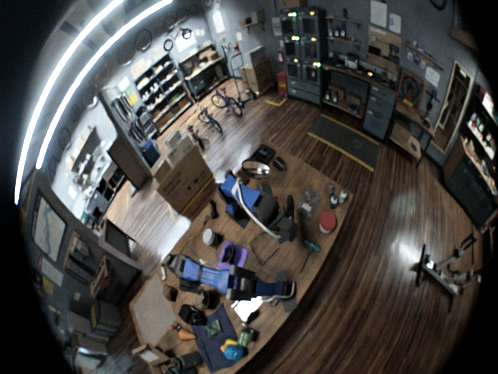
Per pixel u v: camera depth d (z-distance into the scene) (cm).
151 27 271.8
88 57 128.6
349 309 100.2
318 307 113.3
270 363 89.7
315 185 96.8
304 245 77.6
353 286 112.0
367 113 194.3
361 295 102.9
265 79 368.2
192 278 38.4
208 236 82.6
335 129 241.9
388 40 117.8
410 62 103.8
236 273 37.9
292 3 180.2
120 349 74.7
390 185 154.3
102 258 105.2
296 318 113.2
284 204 95.4
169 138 181.5
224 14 336.0
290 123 279.8
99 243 102.2
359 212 153.7
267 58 357.1
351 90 239.3
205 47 459.8
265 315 61.2
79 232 69.5
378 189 159.1
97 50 119.0
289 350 94.7
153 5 232.2
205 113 318.0
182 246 94.7
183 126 410.8
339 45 200.7
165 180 187.2
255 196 48.5
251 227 92.2
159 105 423.4
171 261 45.3
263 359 93.6
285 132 268.2
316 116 274.6
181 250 92.3
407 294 73.3
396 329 58.9
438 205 95.5
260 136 278.9
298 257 74.8
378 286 99.0
